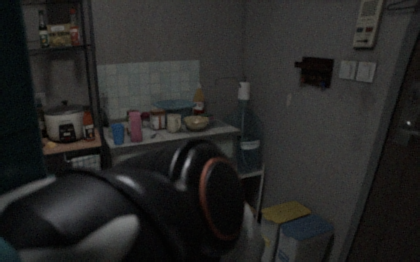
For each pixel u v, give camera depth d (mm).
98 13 1635
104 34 1697
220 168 215
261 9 1756
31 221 129
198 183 199
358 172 1328
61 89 1749
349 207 1411
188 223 175
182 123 1845
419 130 1033
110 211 143
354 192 1368
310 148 1616
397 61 1054
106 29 1689
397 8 1010
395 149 1133
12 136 176
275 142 1910
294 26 1533
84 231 129
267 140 1988
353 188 1371
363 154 1285
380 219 1249
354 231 1388
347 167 1388
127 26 1721
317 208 1636
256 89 1994
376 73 1150
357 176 1337
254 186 2238
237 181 232
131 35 1751
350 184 1385
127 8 1675
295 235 1415
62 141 1616
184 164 202
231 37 1965
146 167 218
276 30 1676
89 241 125
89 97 1793
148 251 141
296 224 1499
